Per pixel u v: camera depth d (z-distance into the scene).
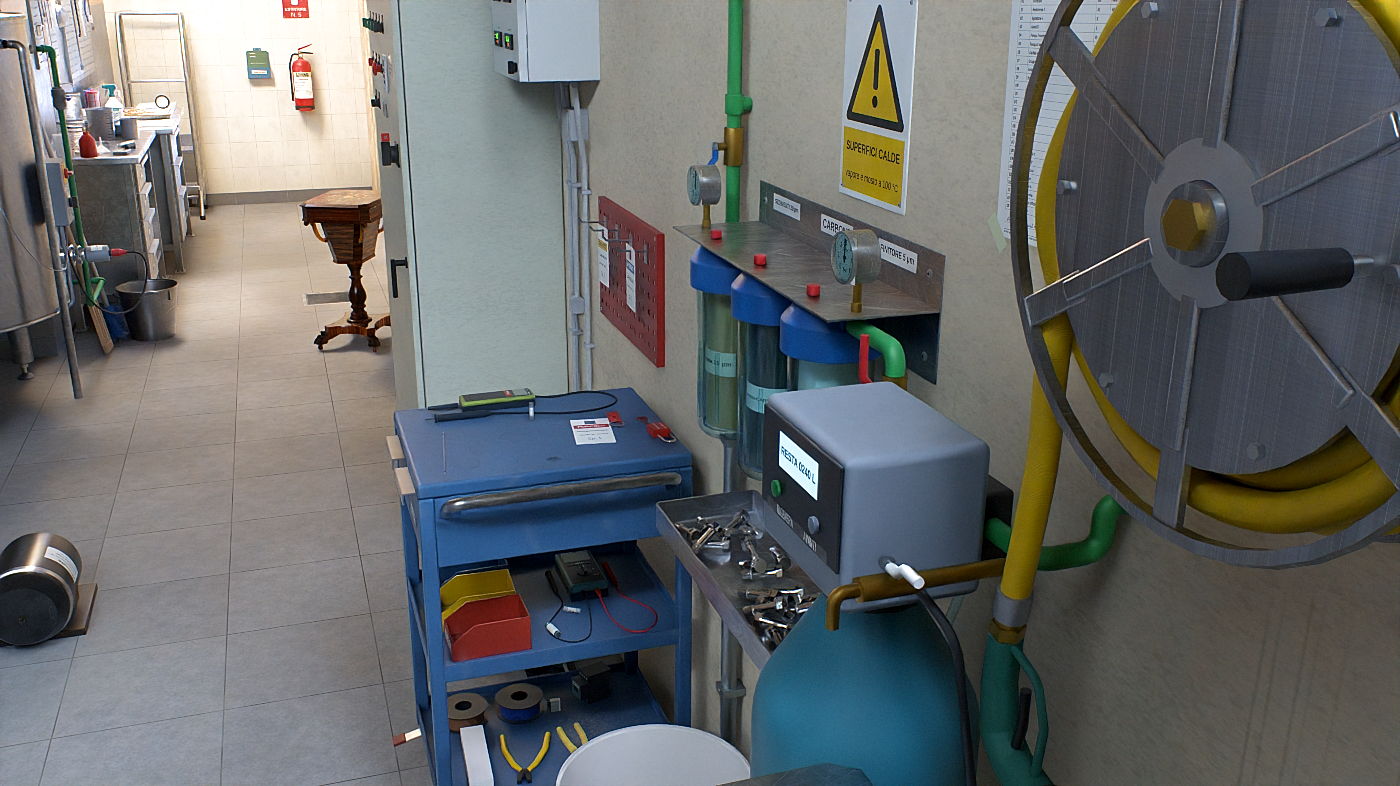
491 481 2.319
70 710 3.158
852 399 1.346
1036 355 1.044
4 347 5.975
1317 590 1.017
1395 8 0.704
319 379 5.734
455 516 2.318
